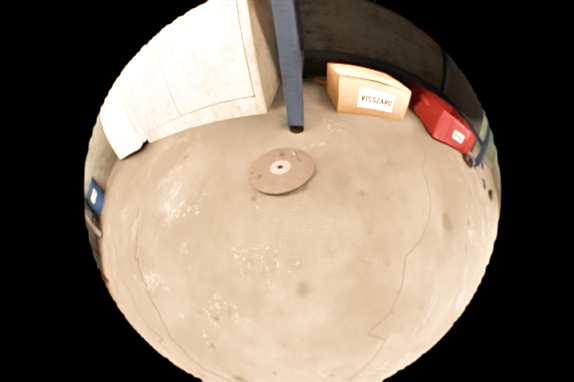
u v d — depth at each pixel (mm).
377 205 313
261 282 253
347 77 374
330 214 314
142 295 191
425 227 267
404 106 415
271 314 218
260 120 506
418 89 421
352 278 243
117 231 309
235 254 284
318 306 222
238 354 155
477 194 261
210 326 192
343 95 438
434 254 225
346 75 368
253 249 288
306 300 230
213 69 341
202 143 481
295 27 167
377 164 371
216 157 430
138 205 371
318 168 375
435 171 346
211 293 238
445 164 359
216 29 191
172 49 189
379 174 355
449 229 244
